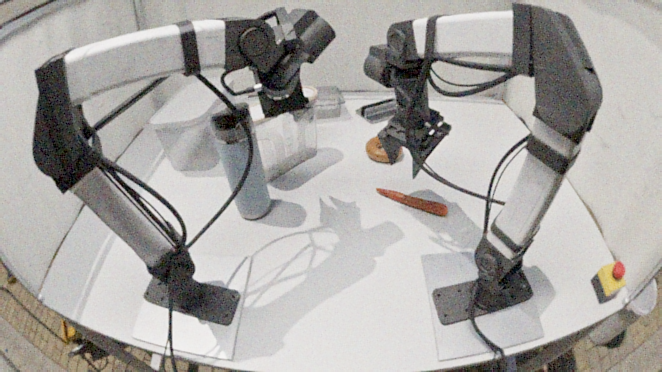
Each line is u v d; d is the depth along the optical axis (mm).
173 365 373
